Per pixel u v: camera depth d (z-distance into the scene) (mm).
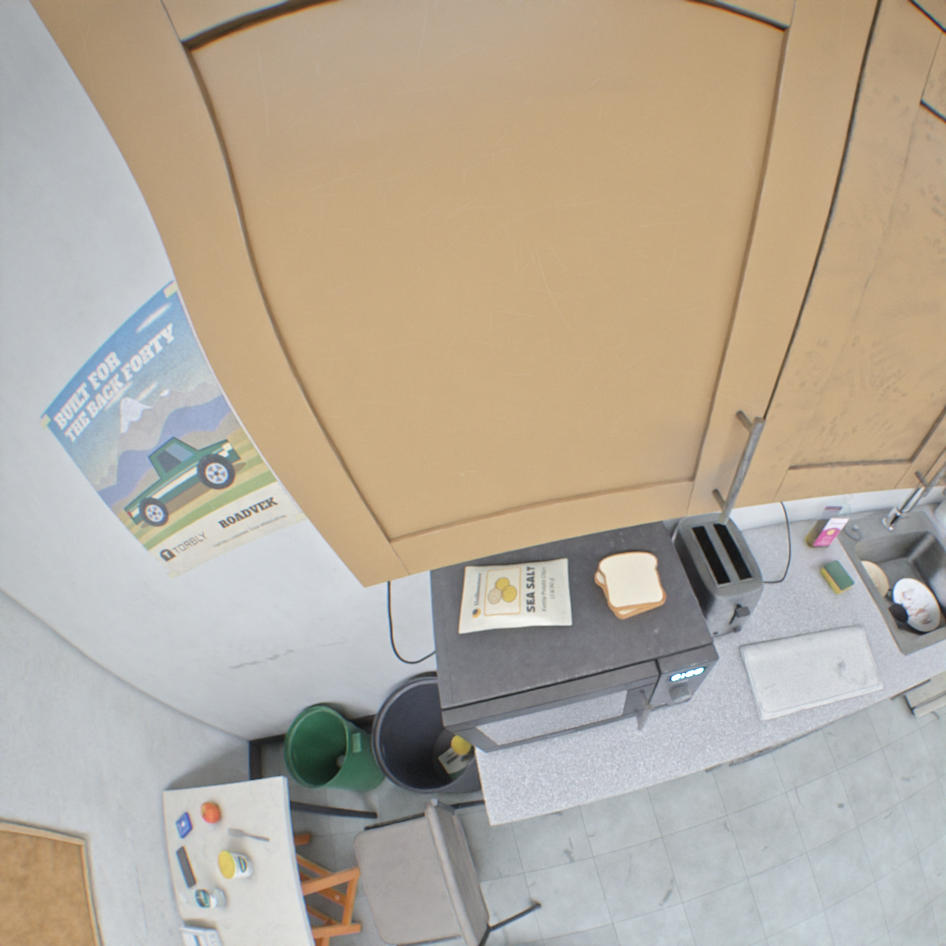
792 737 968
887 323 325
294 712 1453
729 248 245
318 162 83
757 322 312
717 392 383
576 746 918
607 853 1601
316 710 1404
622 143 149
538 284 249
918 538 1334
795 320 313
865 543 1253
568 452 419
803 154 148
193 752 1137
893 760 1804
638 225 219
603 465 450
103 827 447
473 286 234
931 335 338
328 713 1436
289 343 208
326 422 287
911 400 443
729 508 501
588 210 200
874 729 1877
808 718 967
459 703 657
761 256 248
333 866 1458
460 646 701
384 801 1626
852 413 454
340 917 1352
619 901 1511
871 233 216
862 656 1043
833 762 1800
